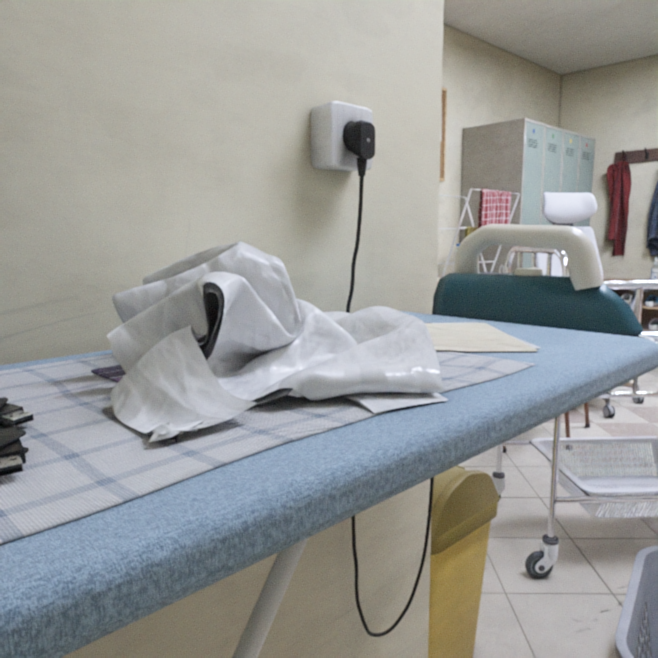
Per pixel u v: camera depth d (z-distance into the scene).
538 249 1.685
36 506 0.227
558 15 3.810
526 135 3.900
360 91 0.803
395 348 0.424
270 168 0.710
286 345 0.454
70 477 0.255
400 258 0.905
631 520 1.994
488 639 1.407
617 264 5.029
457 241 4.341
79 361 0.499
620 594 1.583
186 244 0.641
